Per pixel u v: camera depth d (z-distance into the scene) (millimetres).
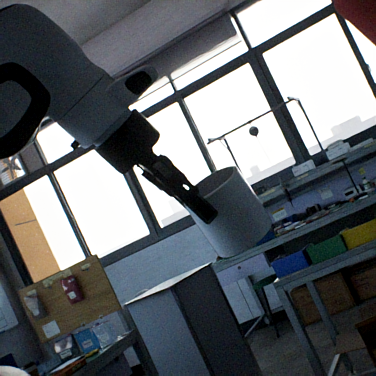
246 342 3552
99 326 2934
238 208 738
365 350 3446
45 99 639
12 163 5968
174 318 3300
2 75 615
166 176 675
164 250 5513
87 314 3107
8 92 617
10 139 625
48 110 654
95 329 2947
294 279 2665
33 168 5888
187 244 5435
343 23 4807
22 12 634
